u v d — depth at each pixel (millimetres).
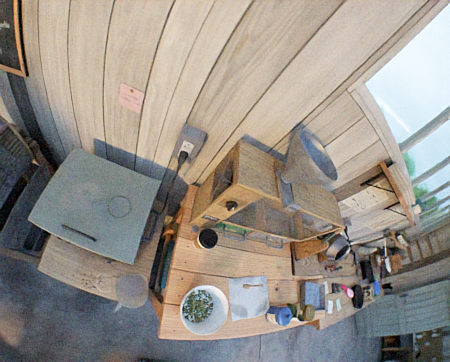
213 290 444
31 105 364
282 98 366
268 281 612
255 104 393
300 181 365
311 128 424
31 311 422
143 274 577
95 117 438
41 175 463
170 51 291
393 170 447
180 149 475
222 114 422
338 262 1062
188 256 515
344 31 210
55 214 318
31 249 485
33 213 276
